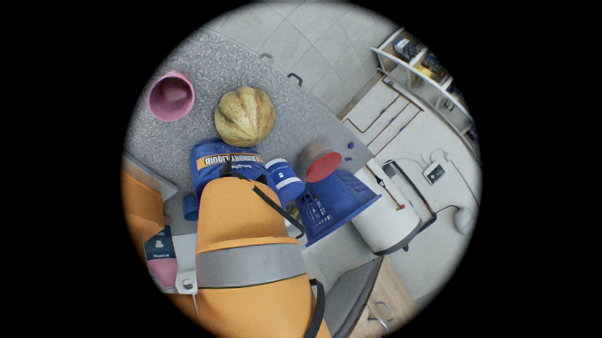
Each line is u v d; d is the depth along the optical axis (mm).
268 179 244
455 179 967
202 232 73
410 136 1279
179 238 408
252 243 68
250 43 697
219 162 207
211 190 90
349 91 1544
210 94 175
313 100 293
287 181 351
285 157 411
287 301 56
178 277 296
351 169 855
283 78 218
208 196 87
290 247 81
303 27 736
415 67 892
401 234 852
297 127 338
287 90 242
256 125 179
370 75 1454
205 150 210
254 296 51
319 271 753
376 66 1358
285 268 68
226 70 160
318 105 312
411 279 1137
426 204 1120
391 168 1083
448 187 1017
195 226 433
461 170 921
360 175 1075
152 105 101
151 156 176
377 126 1507
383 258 674
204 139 228
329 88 1375
